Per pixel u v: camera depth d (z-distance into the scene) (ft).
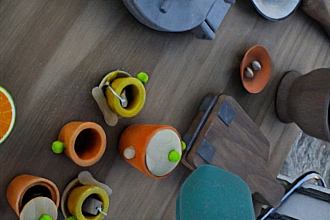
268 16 2.732
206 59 2.530
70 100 1.995
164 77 2.344
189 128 2.526
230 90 2.715
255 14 2.754
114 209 2.273
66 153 1.924
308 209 4.445
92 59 2.034
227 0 2.146
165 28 2.119
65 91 1.970
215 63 2.585
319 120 2.758
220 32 2.569
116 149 2.216
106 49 2.075
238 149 2.648
